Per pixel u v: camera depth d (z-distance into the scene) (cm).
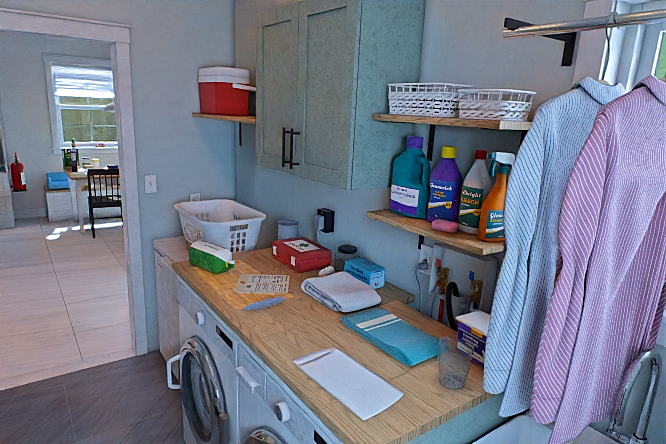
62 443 232.0
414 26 167.2
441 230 145.8
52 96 632.9
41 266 469.4
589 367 92.0
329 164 175.3
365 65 158.4
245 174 312.7
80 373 291.4
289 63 191.3
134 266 299.0
